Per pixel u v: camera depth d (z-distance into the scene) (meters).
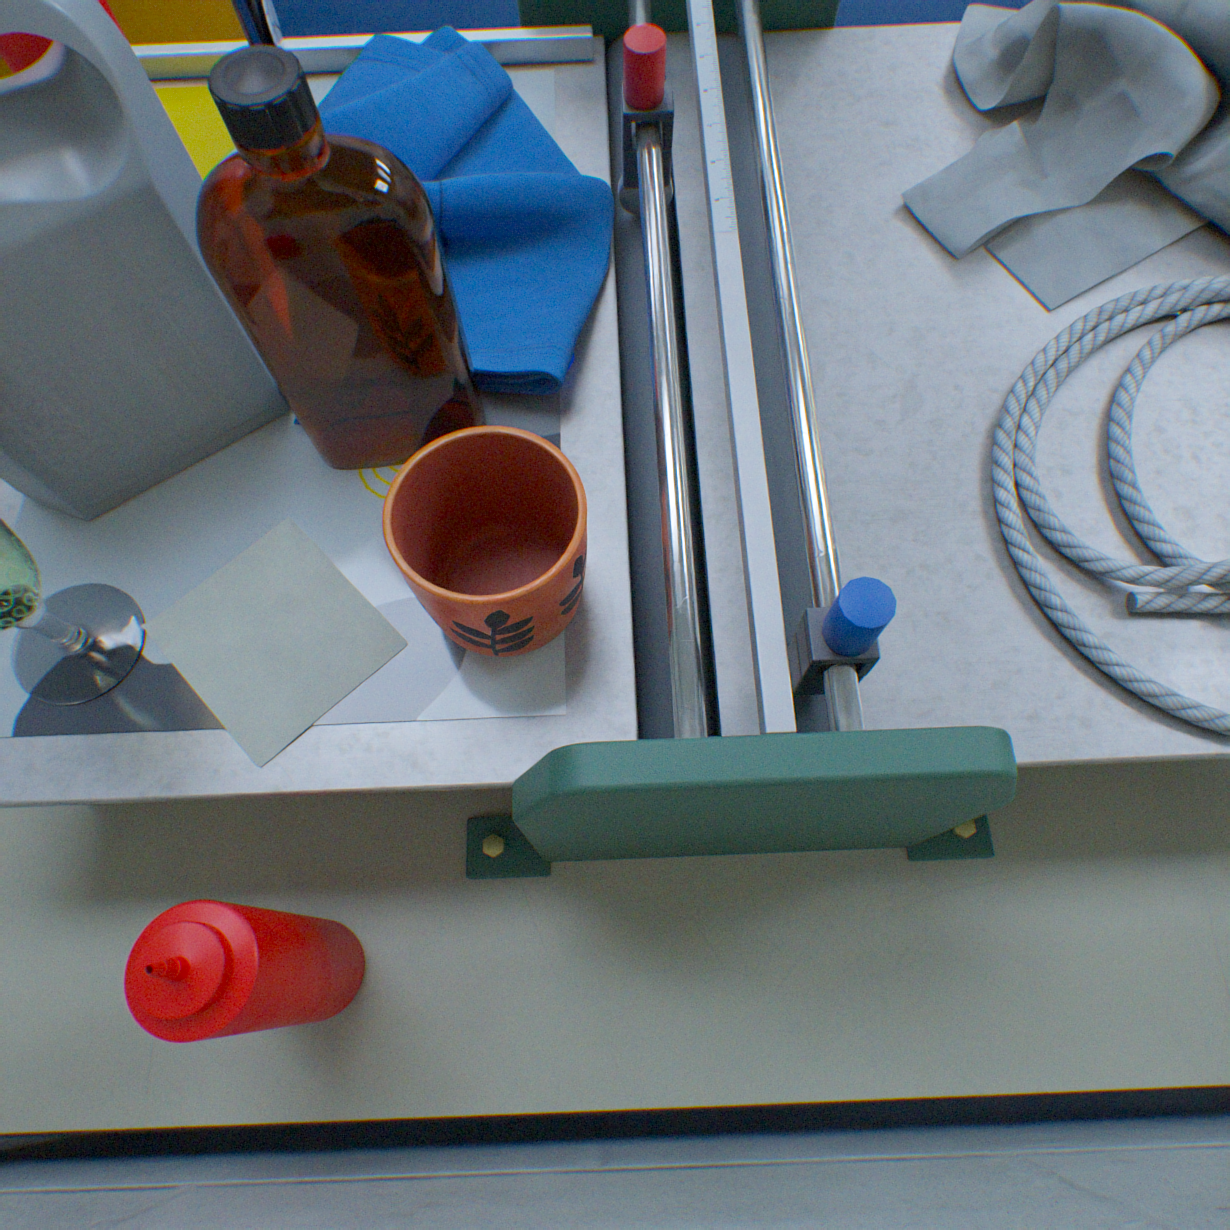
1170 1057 0.481
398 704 0.436
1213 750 0.424
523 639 0.411
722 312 0.409
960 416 0.497
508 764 0.425
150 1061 0.487
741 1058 0.484
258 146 0.306
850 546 0.468
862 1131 0.512
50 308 0.370
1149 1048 0.483
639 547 0.473
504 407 0.500
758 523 0.368
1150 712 0.432
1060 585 0.458
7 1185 0.454
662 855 0.513
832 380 0.507
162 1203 0.404
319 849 0.529
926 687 0.438
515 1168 0.450
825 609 0.366
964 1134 0.491
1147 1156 0.421
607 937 0.508
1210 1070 0.478
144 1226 0.366
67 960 0.507
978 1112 0.558
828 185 0.562
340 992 0.467
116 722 0.434
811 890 0.516
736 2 0.524
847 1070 0.481
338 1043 0.489
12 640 0.451
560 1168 0.446
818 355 0.514
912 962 0.501
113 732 0.432
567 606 0.410
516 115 0.566
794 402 0.416
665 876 0.520
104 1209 0.397
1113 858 0.520
